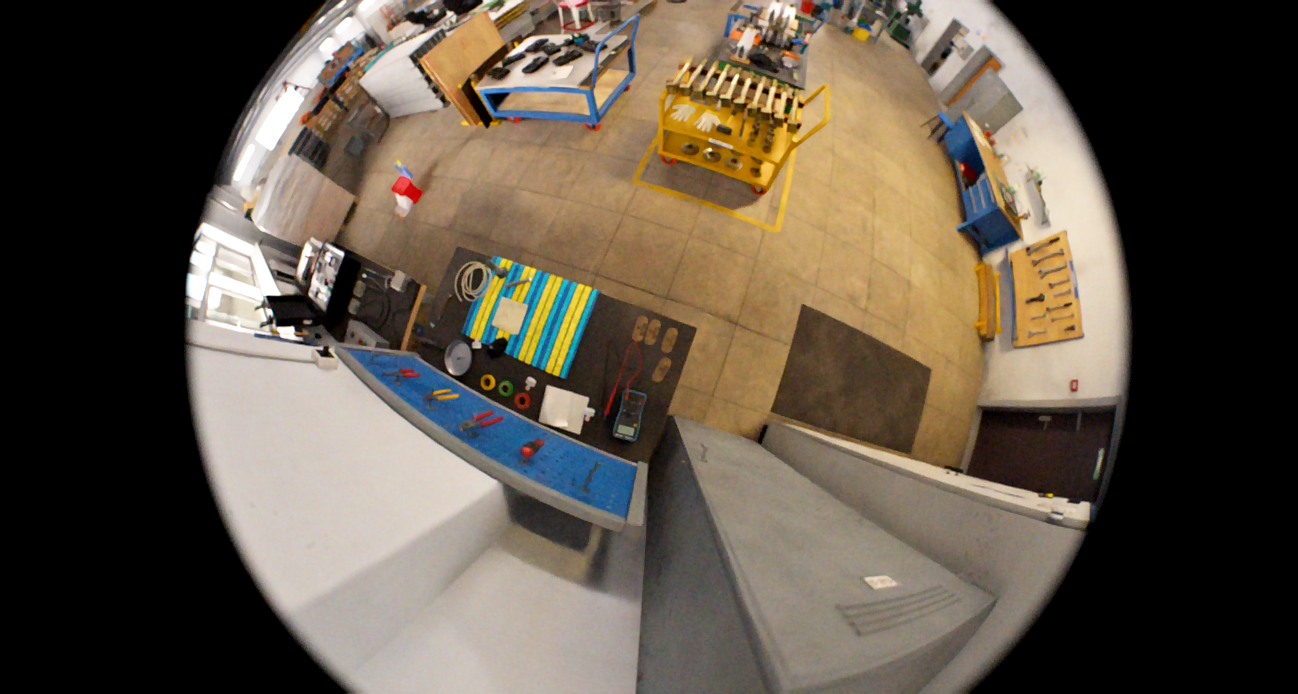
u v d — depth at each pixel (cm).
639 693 25.3
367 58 199.0
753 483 76.5
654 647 34.7
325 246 101.0
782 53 165.3
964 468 178.5
